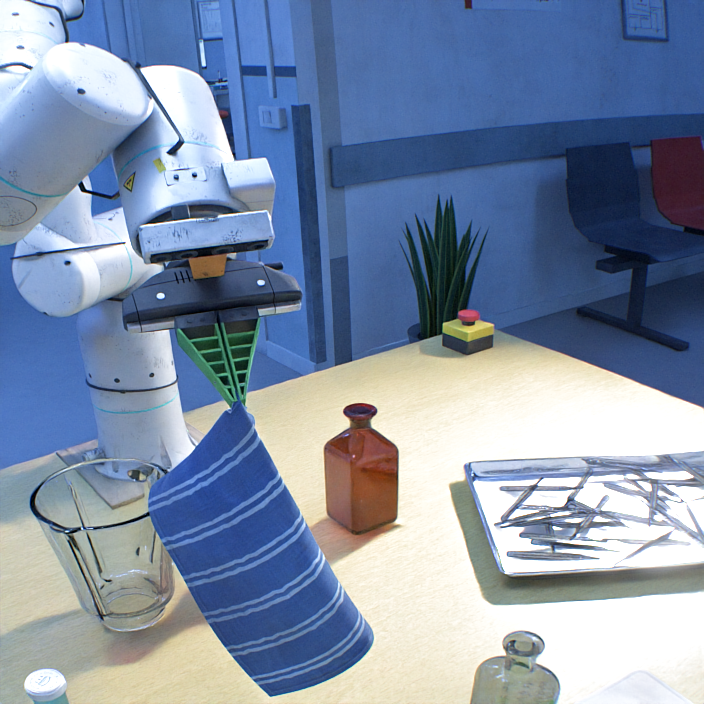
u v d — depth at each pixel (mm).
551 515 1119
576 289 3585
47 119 631
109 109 625
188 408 3021
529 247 3327
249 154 2909
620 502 1129
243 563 665
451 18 2638
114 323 1156
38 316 4054
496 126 2955
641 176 3455
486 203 3110
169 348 1219
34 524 1210
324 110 2608
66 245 1031
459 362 1579
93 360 1193
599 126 3172
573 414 1364
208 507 663
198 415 1471
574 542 1061
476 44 2737
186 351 652
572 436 1301
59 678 791
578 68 2999
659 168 3279
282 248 2987
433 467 1256
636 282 3187
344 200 2812
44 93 618
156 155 665
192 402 3062
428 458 1280
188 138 670
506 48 2802
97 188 4250
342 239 2886
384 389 1501
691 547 1023
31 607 1043
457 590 1003
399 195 2906
